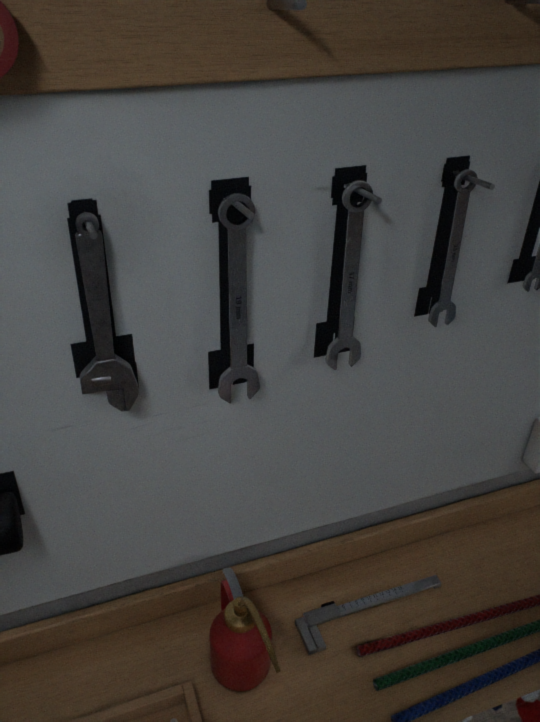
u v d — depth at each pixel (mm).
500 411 926
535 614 938
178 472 774
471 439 938
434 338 800
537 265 757
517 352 868
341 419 822
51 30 473
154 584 902
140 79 511
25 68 480
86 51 488
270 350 722
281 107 577
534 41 611
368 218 672
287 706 823
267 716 812
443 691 844
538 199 736
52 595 815
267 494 851
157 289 632
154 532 816
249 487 831
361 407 822
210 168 585
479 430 933
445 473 961
